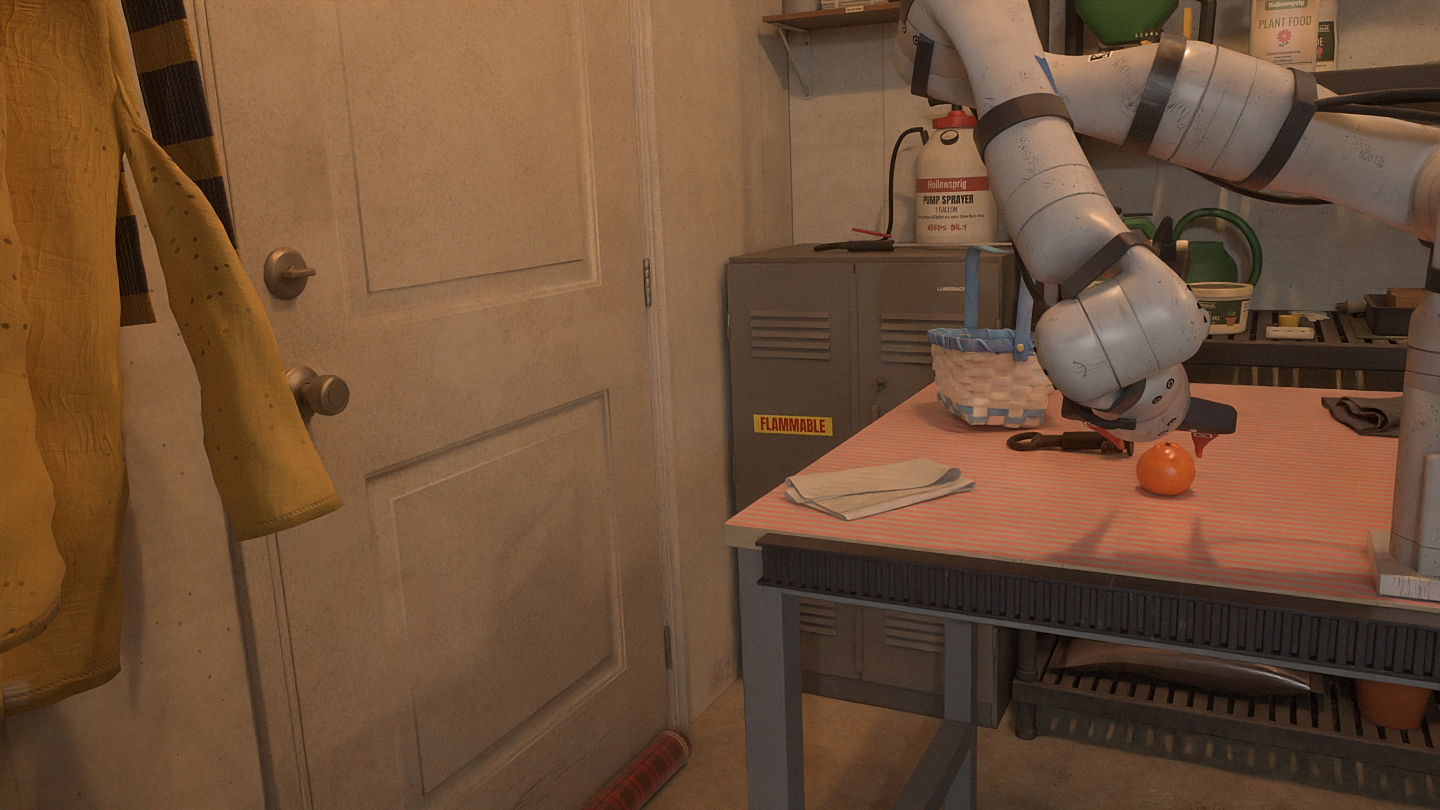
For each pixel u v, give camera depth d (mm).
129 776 1170
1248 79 803
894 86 2529
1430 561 829
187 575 1220
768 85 2536
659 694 2226
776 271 2277
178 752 1223
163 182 964
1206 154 828
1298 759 2124
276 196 1301
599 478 1995
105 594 1006
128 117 940
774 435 2358
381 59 1444
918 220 2342
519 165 1720
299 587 1366
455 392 1610
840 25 2522
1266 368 2296
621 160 1983
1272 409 1464
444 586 1616
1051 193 739
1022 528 1030
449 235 1583
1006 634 2322
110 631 1024
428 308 1564
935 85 878
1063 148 757
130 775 1171
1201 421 873
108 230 942
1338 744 1961
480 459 1682
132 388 1148
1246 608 849
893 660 2340
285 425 1003
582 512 1937
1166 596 871
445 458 1617
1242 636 854
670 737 2171
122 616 1040
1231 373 2328
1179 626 872
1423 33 2056
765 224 2564
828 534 1037
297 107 1321
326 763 1423
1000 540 1000
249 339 984
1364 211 857
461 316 1612
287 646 1343
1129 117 834
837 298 2228
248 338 984
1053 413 1496
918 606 971
